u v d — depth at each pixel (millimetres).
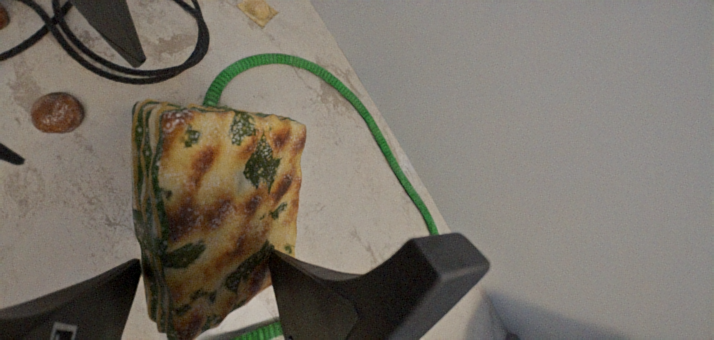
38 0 198
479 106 313
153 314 105
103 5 70
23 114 183
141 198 90
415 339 62
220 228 105
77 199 198
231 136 103
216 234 104
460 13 267
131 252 214
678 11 146
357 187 380
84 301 55
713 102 155
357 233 362
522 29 235
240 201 114
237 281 118
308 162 342
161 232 86
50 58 201
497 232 405
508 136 307
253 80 322
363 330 58
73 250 189
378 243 380
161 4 273
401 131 434
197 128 89
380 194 404
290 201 149
